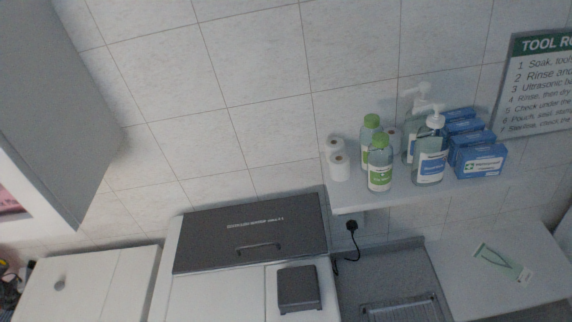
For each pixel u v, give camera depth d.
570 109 0.819
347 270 1.173
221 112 0.777
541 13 0.649
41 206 0.525
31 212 0.534
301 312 0.691
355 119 0.813
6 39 0.466
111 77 0.698
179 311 0.736
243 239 0.842
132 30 0.635
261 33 0.658
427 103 0.608
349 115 0.804
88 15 0.606
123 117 0.768
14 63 0.480
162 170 0.887
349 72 0.727
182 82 0.719
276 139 0.840
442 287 1.066
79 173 0.611
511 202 1.080
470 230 1.172
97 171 0.669
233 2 0.615
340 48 0.689
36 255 1.118
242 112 0.780
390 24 0.660
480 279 1.059
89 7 0.596
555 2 0.632
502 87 0.766
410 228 1.135
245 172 0.911
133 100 0.740
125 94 0.728
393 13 0.645
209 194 0.961
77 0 0.585
